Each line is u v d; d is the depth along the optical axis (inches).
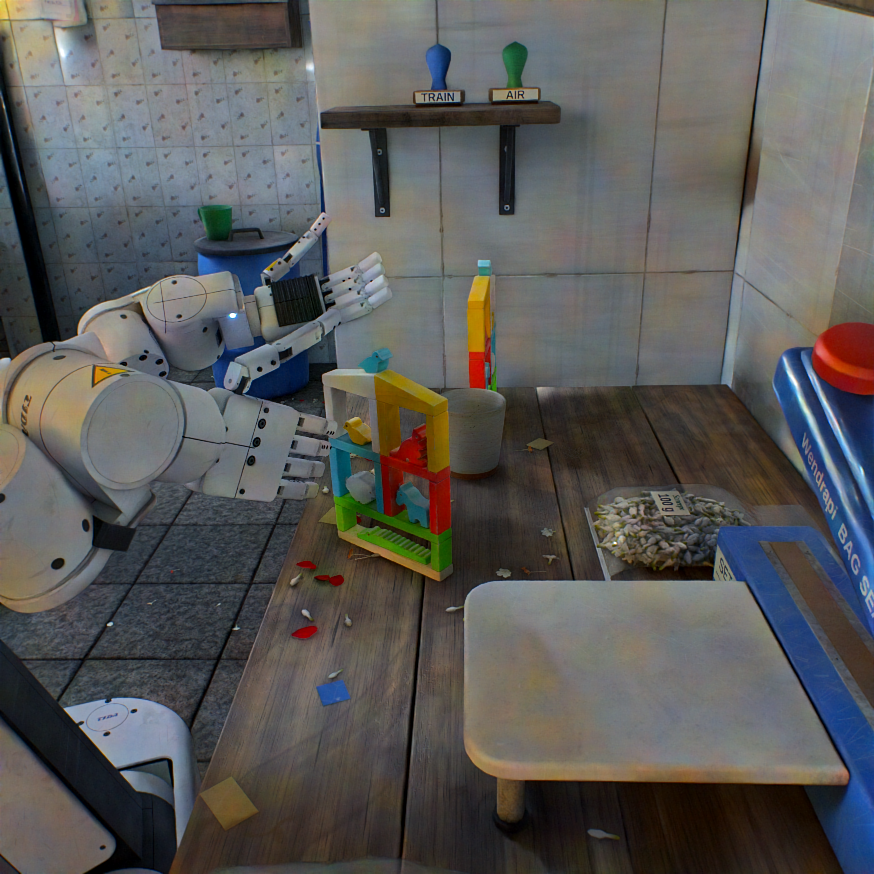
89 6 127.05
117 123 133.41
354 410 48.89
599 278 50.70
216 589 85.06
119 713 47.40
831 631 24.60
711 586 26.77
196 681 72.51
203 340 41.76
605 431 45.31
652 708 21.87
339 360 53.34
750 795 23.04
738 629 24.76
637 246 49.87
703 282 50.60
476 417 38.73
